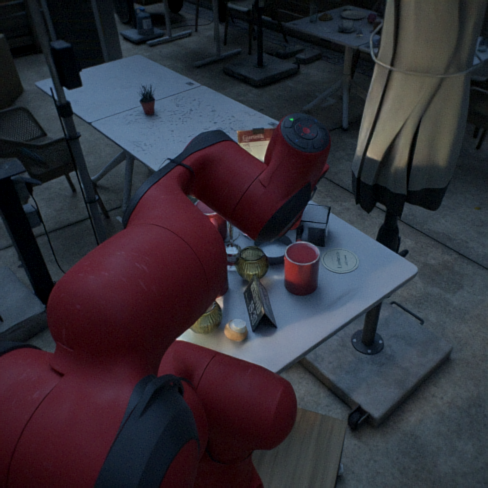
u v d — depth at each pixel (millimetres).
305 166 640
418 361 2189
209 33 6159
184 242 432
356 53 4433
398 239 1910
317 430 1009
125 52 5674
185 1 7321
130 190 3247
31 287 2727
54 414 345
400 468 1910
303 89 4759
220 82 4939
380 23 1499
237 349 1017
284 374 2249
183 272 412
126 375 365
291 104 4502
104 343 362
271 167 638
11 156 2569
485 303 2561
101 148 3935
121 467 324
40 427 341
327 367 2174
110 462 325
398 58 1374
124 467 325
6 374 371
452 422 2053
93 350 365
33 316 2400
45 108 4535
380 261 1216
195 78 5033
